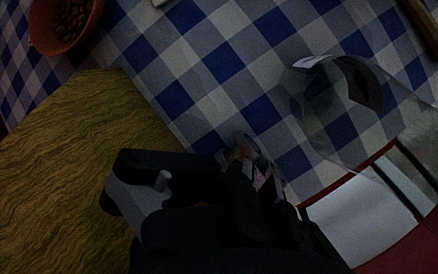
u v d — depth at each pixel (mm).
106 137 162
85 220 109
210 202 127
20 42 253
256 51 216
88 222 110
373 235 484
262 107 232
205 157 126
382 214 514
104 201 87
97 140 152
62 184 109
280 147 240
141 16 222
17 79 271
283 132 235
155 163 92
